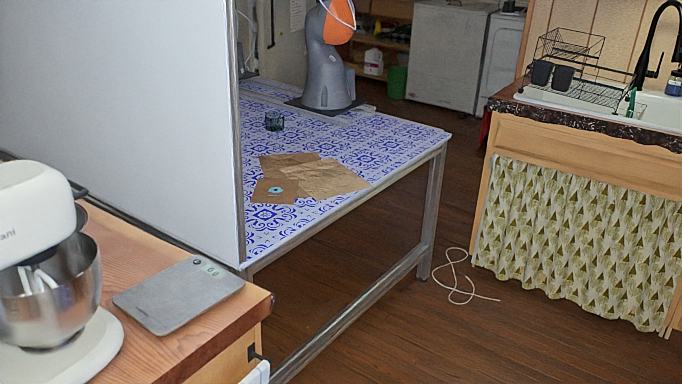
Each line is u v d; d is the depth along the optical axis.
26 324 0.855
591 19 2.666
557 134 2.333
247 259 1.535
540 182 2.484
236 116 1.331
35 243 0.844
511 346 2.396
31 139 1.976
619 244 2.358
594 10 2.645
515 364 2.302
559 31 2.767
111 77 1.541
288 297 2.639
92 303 0.932
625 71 2.664
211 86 1.308
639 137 2.166
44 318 0.861
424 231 2.658
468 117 5.031
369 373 2.228
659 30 2.526
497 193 2.593
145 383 0.937
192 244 1.608
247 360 1.212
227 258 1.518
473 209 3.484
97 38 1.515
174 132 1.458
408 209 3.454
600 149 2.253
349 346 2.361
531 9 2.800
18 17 1.727
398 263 2.528
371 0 5.680
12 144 2.086
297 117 2.570
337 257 2.954
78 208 1.213
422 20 4.963
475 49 4.784
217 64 1.270
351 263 2.909
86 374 0.919
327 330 2.129
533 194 2.520
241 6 3.957
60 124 1.810
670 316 2.352
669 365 2.329
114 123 1.615
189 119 1.402
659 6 2.493
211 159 1.406
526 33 2.856
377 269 2.869
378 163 2.141
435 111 5.148
